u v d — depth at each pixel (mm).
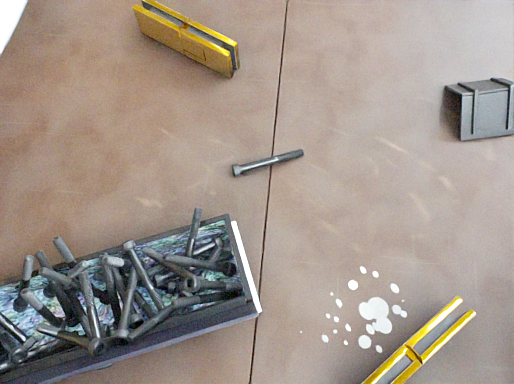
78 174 582
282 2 658
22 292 452
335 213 550
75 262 495
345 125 589
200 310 473
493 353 491
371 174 565
